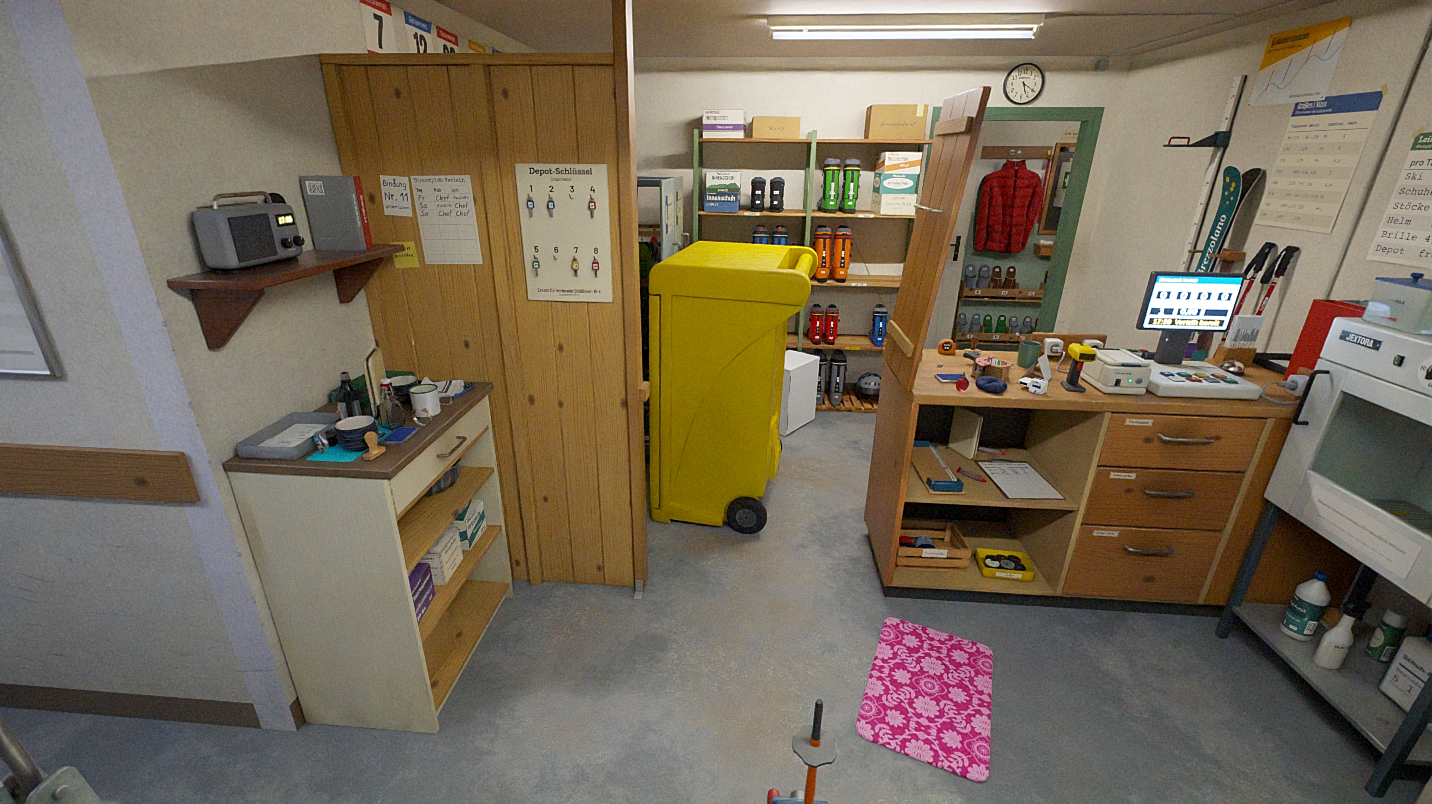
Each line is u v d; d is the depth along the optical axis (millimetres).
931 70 3902
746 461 2877
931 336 5727
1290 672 2211
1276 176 2705
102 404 1552
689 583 2642
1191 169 3238
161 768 1827
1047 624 2428
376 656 1841
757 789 1783
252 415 1723
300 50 1850
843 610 2493
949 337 5726
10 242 1409
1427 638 1842
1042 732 1969
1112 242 3924
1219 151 3010
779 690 2115
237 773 1814
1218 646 2326
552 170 1999
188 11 1484
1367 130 2311
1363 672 2009
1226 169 2835
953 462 2605
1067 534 2358
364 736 1933
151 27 1395
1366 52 2327
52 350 1504
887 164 3810
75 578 1782
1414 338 1693
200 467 1599
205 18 1530
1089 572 2379
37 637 1887
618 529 2512
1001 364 2361
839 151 4121
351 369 2145
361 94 1975
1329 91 2472
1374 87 2292
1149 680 2171
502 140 1991
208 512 1651
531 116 1957
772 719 2005
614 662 2225
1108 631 2395
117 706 1974
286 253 1661
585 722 1988
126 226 1372
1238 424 2114
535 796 1757
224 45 1587
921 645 2295
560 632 2363
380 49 2237
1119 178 3875
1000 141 5196
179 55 1465
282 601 1791
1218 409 2098
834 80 3968
